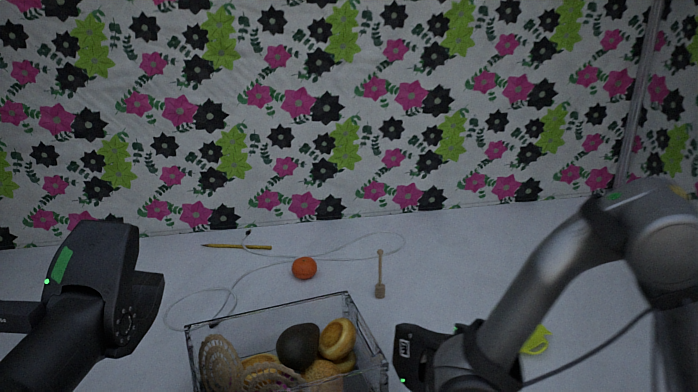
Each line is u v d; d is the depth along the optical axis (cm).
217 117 126.5
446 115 134.9
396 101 131.4
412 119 134.0
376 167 138.3
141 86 120.8
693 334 48.1
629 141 143.8
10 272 124.6
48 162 125.1
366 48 124.7
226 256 129.2
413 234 136.3
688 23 121.7
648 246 43.1
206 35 118.2
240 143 130.1
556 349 101.4
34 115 120.0
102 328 55.3
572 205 147.6
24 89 117.3
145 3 113.5
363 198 141.6
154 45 117.5
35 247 133.5
